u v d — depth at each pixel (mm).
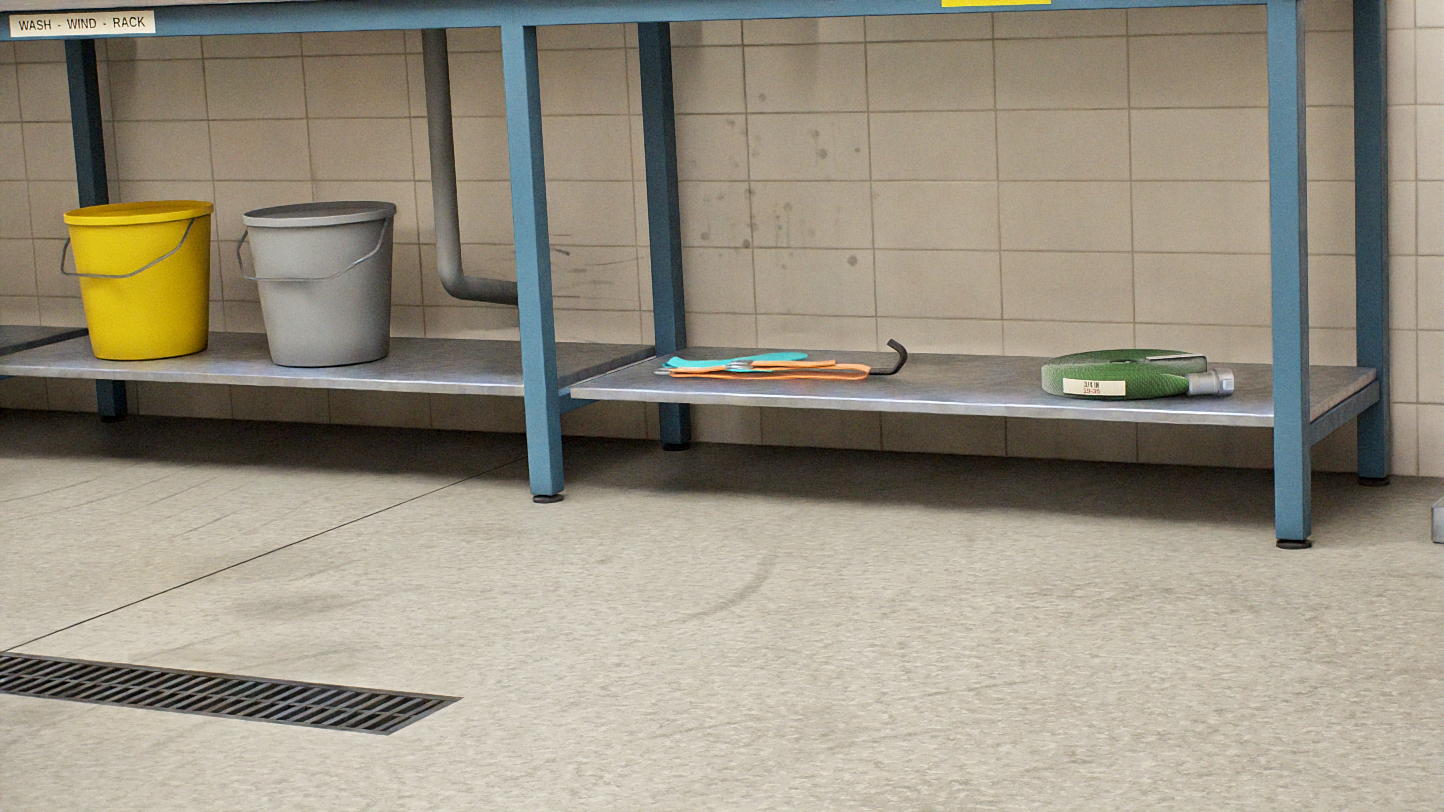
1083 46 4353
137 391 5342
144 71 5194
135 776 3059
